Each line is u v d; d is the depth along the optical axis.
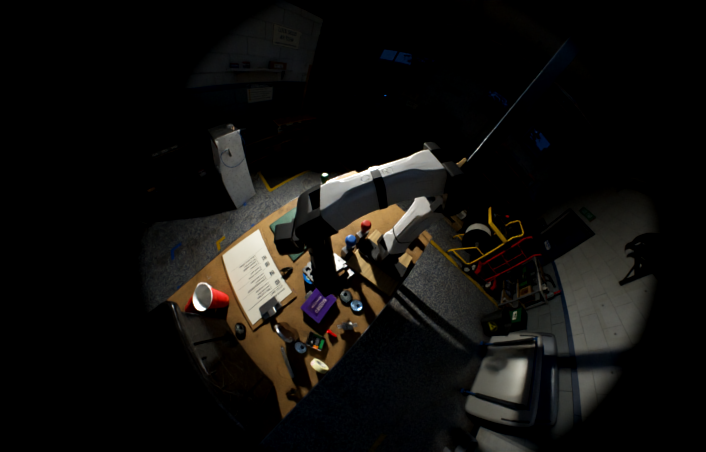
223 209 0.738
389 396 0.620
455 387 0.794
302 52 0.592
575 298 0.682
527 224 2.780
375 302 0.463
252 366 0.121
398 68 2.393
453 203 0.230
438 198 0.248
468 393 0.718
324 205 0.175
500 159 2.883
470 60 1.418
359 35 1.614
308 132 1.567
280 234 0.199
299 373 0.199
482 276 1.949
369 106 3.326
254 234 0.354
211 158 0.536
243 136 0.779
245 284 0.257
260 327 0.221
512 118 0.265
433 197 0.274
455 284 1.640
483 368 0.918
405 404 0.588
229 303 0.189
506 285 1.998
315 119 1.466
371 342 0.924
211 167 0.668
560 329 0.645
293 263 0.401
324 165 1.787
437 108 2.903
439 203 0.247
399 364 0.867
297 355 0.235
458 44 1.103
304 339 0.281
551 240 1.782
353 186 0.181
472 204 3.228
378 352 0.886
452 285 1.612
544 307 1.116
